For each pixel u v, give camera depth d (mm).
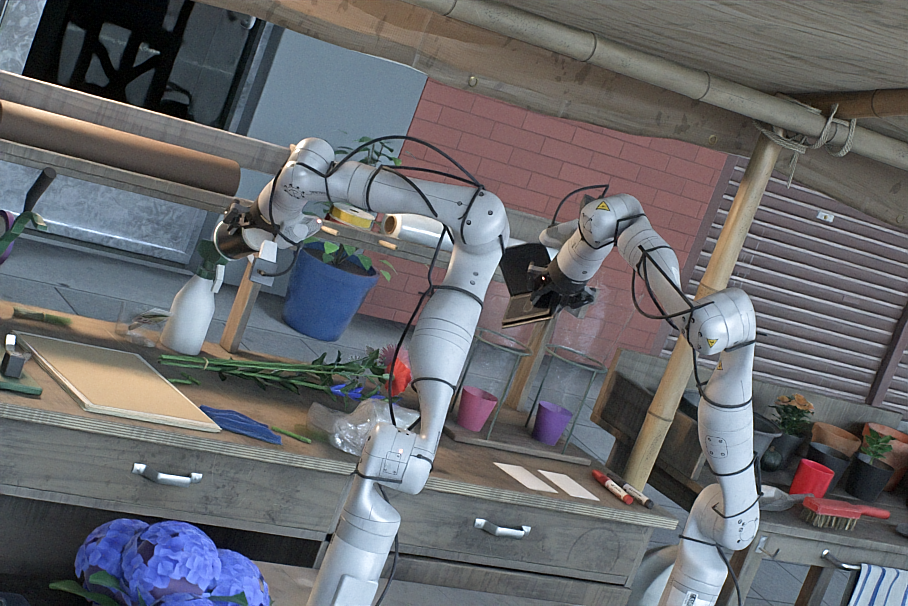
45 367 3684
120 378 3769
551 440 4441
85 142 3882
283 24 3877
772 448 4940
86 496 3612
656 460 4694
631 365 4874
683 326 3504
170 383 3858
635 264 3614
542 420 4432
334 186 3534
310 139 3579
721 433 3583
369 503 3306
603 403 4859
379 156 7066
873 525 4808
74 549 4290
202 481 3718
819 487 4765
